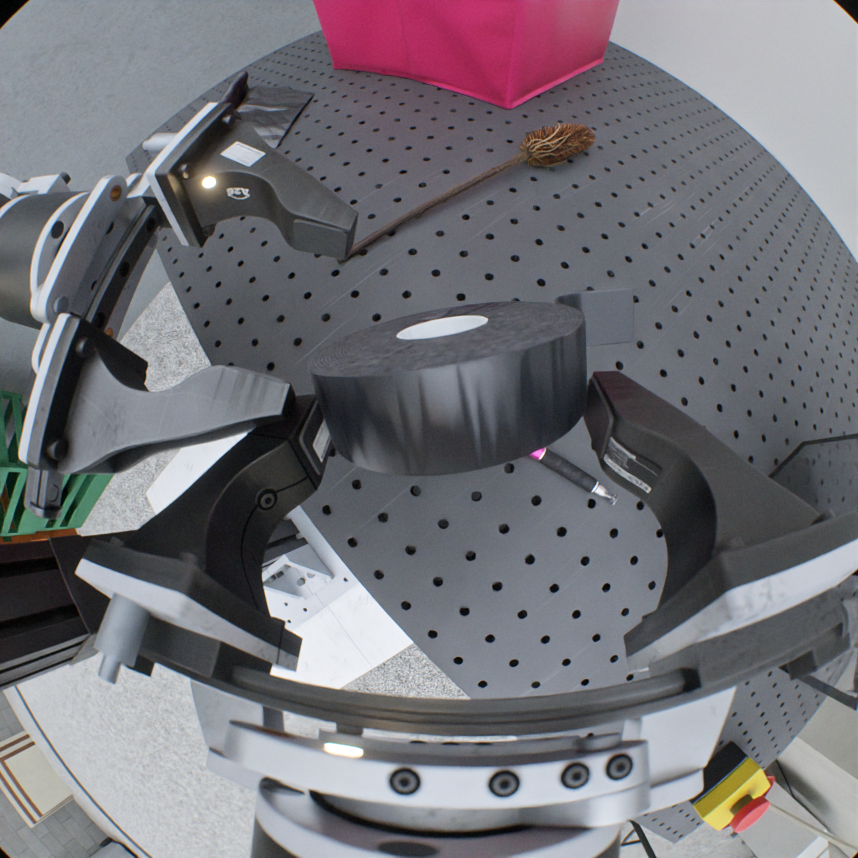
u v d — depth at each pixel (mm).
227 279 230
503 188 223
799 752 378
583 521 194
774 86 124
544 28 147
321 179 239
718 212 210
